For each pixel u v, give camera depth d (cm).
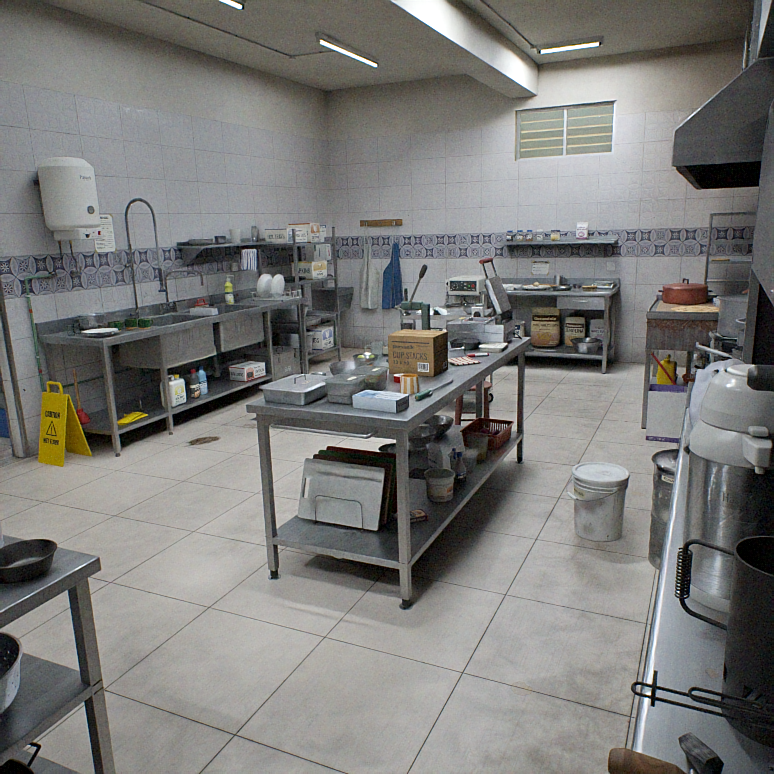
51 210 501.4
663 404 508.0
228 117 705.6
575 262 791.5
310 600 312.4
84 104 547.1
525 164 790.3
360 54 675.9
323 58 701.9
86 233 511.5
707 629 120.0
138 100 596.6
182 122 646.5
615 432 539.9
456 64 601.8
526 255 813.3
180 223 653.4
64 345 545.9
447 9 507.9
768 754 92.3
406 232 870.5
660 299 601.2
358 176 880.8
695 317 510.8
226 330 628.9
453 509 351.9
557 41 665.2
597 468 369.2
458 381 342.1
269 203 780.3
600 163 756.6
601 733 227.4
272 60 704.0
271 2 522.2
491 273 836.1
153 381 636.3
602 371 739.6
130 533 387.6
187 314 626.2
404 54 695.8
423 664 265.0
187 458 510.5
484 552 352.2
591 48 697.9
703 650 114.3
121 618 303.2
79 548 371.4
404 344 356.0
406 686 252.8
